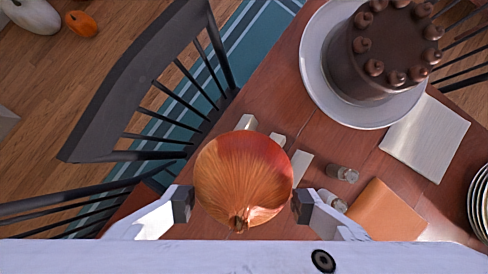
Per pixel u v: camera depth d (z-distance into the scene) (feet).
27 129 3.375
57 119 3.430
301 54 0.983
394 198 1.397
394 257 0.186
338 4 1.026
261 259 0.174
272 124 1.332
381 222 1.381
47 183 3.383
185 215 0.307
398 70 0.823
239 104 1.312
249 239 1.293
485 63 1.803
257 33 3.836
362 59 0.809
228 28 3.778
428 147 1.438
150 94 3.608
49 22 3.184
